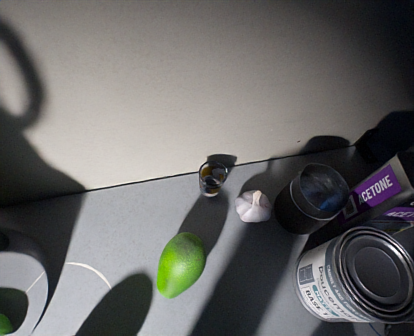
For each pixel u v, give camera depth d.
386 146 0.610
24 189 0.389
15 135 0.291
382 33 0.295
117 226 0.406
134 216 0.417
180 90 0.297
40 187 0.395
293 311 0.366
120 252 0.386
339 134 0.493
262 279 0.385
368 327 0.363
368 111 0.444
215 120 0.361
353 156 0.529
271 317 0.359
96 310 0.343
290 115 0.396
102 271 0.369
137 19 0.215
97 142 0.339
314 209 0.343
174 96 0.303
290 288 0.382
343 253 0.294
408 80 0.391
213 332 0.343
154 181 0.454
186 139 0.383
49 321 0.331
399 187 0.309
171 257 0.320
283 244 0.416
